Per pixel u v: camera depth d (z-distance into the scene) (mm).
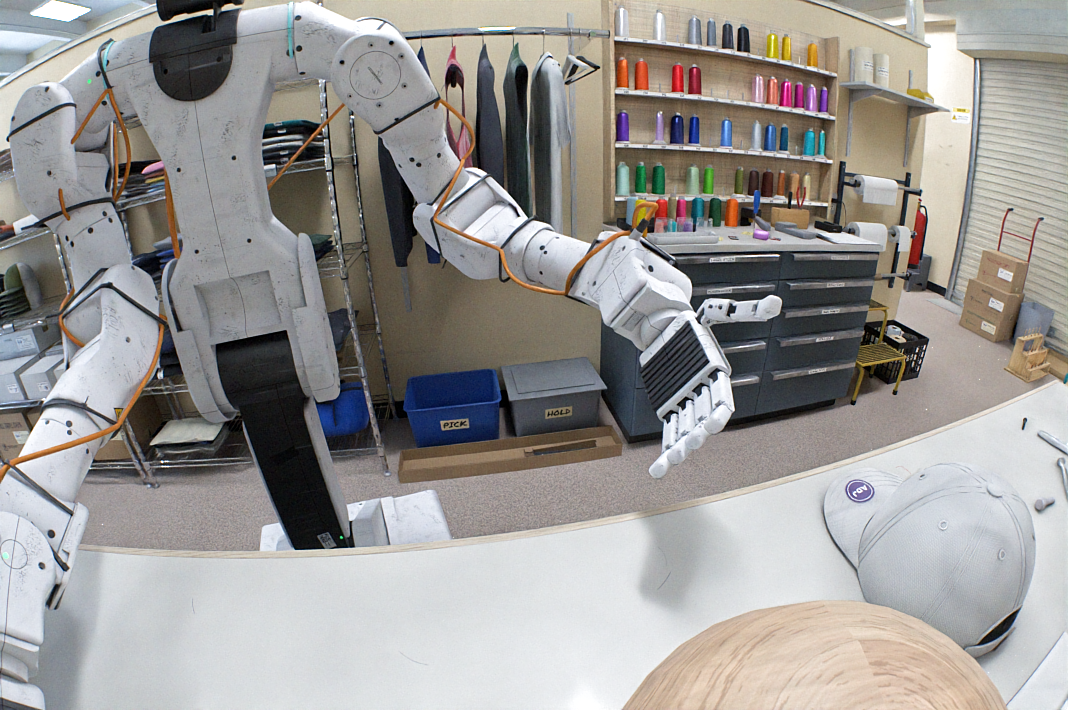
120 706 212
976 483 289
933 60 3388
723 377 375
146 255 1515
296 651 307
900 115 2068
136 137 1440
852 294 1890
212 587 352
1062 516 342
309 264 572
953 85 3252
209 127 425
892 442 1899
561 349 2281
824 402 2218
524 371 2160
